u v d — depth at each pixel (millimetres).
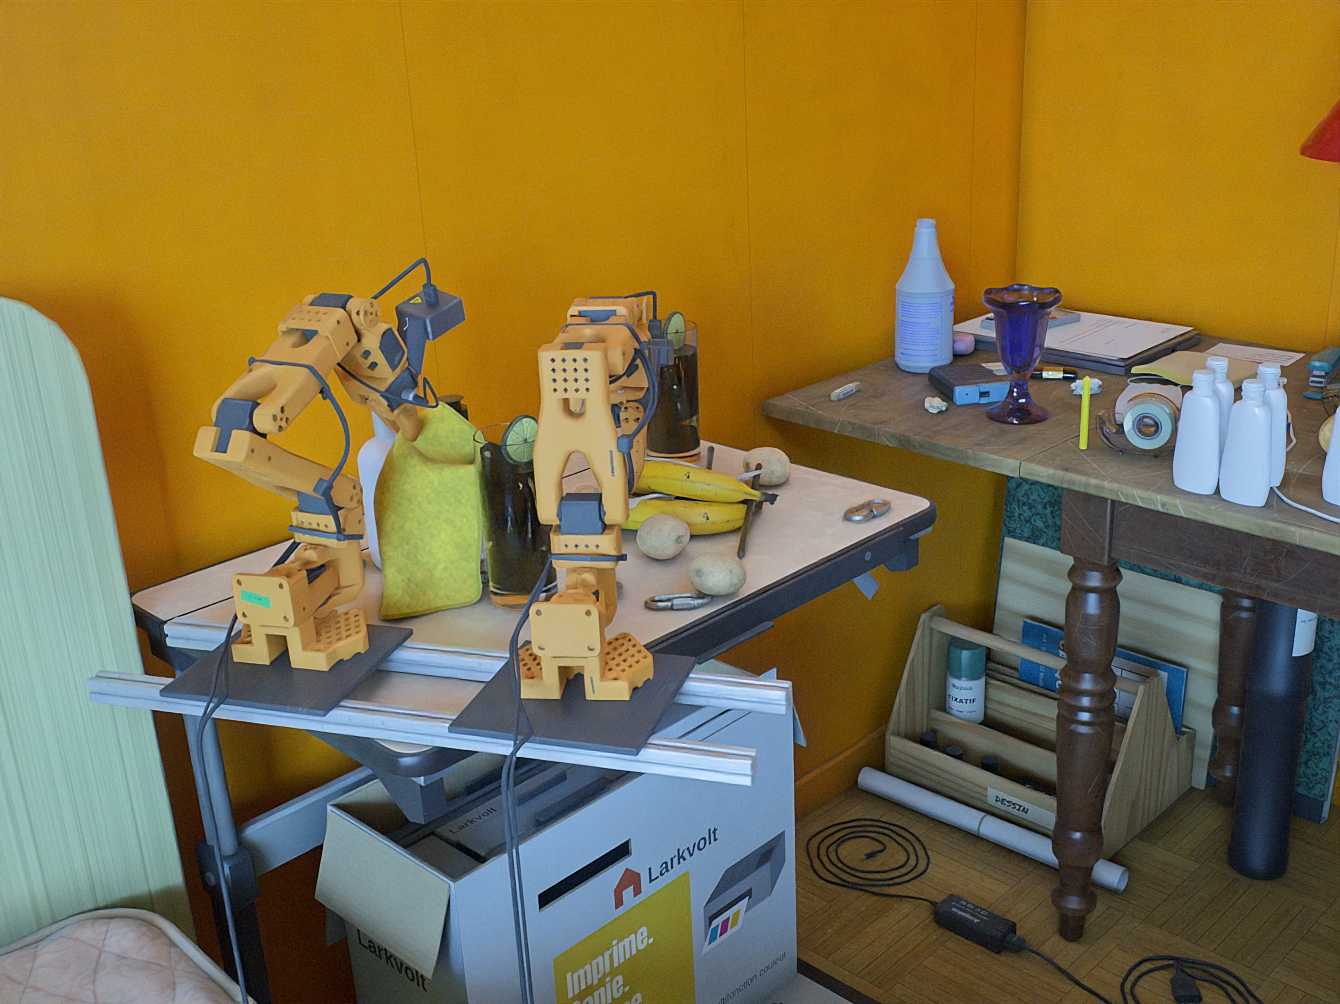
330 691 1127
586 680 1088
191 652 1289
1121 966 1985
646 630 1264
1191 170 2199
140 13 1314
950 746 2493
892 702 2488
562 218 1723
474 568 1343
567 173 1713
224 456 1087
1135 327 2214
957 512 2501
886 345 2245
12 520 1222
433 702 1158
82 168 1308
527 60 1635
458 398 1402
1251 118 2114
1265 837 2123
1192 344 2180
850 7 2008
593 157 1736
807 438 2155
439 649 1203
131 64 1319
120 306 1362
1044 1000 1928
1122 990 1932
